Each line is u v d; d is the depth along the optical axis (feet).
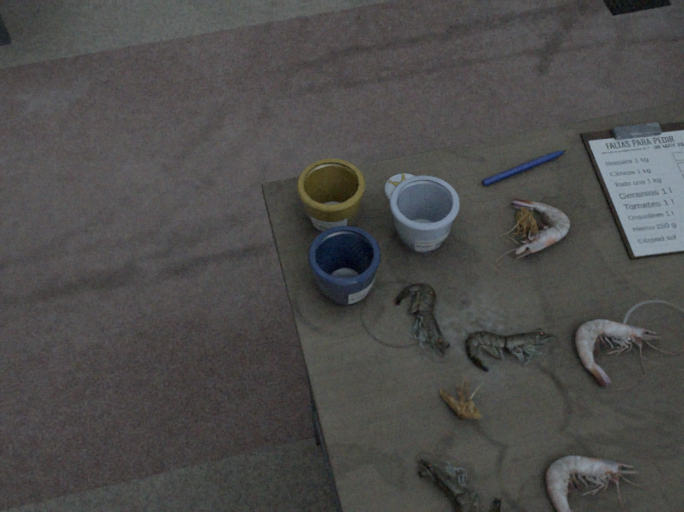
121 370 6.583
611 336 3.473
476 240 3.804
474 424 3.303
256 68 8.479
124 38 8.766
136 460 6.165
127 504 5.981
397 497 3.144
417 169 4.046
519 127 7.964
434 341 3.469
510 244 3.788
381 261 3.747
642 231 3.798
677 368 3.425
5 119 8.137
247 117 8.097
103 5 9.071
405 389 3.393
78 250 7.242
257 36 8.749
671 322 3.547
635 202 3.892
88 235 7.331
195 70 8.477
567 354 3.470
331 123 8.034
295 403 6.400
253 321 6.813
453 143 7.864
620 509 3.104
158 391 6.476
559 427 3.290
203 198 7.543
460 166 4.052
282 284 7.010
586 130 4.170
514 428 3.291
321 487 6.027
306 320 3.582
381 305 3.618
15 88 8.375
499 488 3.157
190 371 6.568
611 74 8.345
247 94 8.273
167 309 6.891
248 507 5.954
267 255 7.179
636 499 3.124
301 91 8.284
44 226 7.395
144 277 7.073
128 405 6.414
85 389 6.496
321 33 8.758
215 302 6.922
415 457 3.228
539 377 3.413
